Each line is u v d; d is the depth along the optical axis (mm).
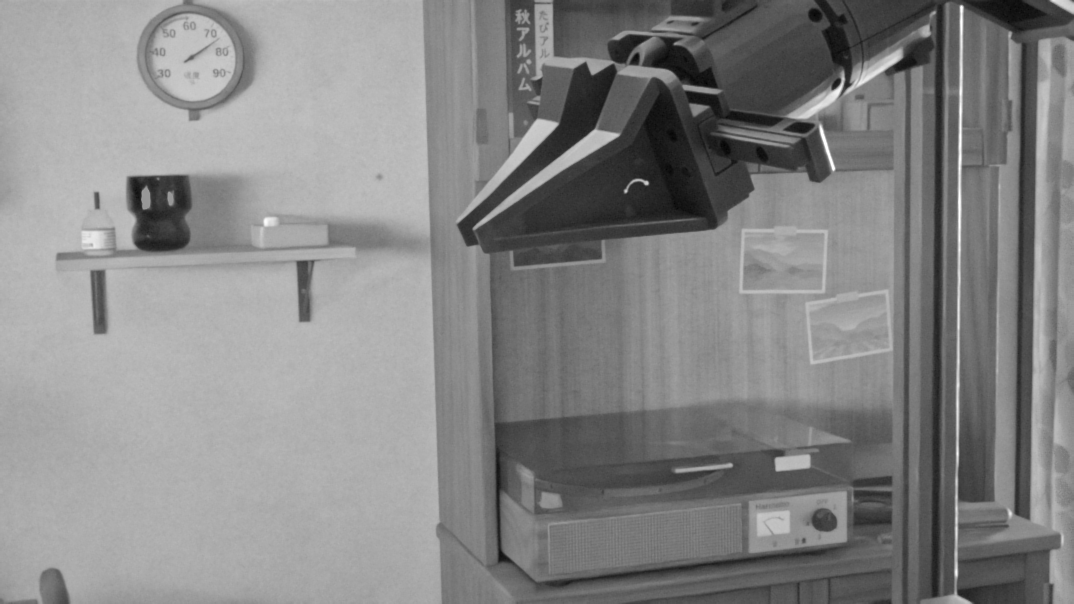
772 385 2236
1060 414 2501
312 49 2007
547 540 1742
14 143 1901
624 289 2145
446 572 2074
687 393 2194
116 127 1938
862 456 2341
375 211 2057
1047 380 2473
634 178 514
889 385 2300
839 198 2239
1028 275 2388
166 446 2001
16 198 1909
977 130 2004
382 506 2104
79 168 1929
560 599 1749
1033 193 2375
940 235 1207
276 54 1993
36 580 1967
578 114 532
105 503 1984
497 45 1783
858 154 1952
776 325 2228
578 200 508
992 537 1949
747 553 1827
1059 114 2392
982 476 2095
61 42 1906
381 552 2111
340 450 2077
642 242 2146
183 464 2011
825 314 2251
